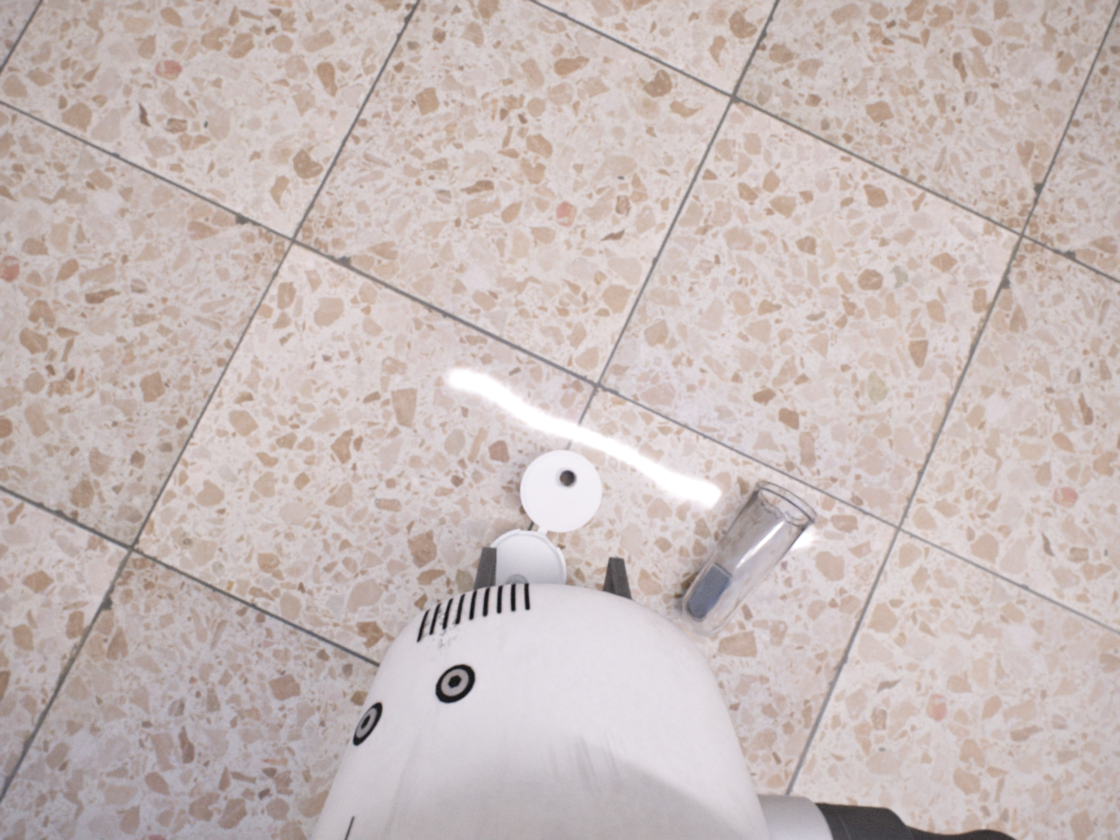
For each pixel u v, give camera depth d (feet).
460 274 0.585
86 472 0.559
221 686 0.551
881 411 0.592
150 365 0.568
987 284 0.605
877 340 0.597
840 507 0.584
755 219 0.600
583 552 0.572
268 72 0.591
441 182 0.590
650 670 0.265
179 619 0.554
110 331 0.568
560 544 0.572
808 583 0.578
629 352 0.586
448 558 0.567
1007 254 0.608
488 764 0.207
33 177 0.575
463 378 0.578
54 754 0.542
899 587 0.581
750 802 0.232
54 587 0.551
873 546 0.583
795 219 0.602
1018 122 0.618
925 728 0.574
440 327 0.581
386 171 0.589
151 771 0.544
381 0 0.600
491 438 0.576
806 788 0.566
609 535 0.574
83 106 0.581
